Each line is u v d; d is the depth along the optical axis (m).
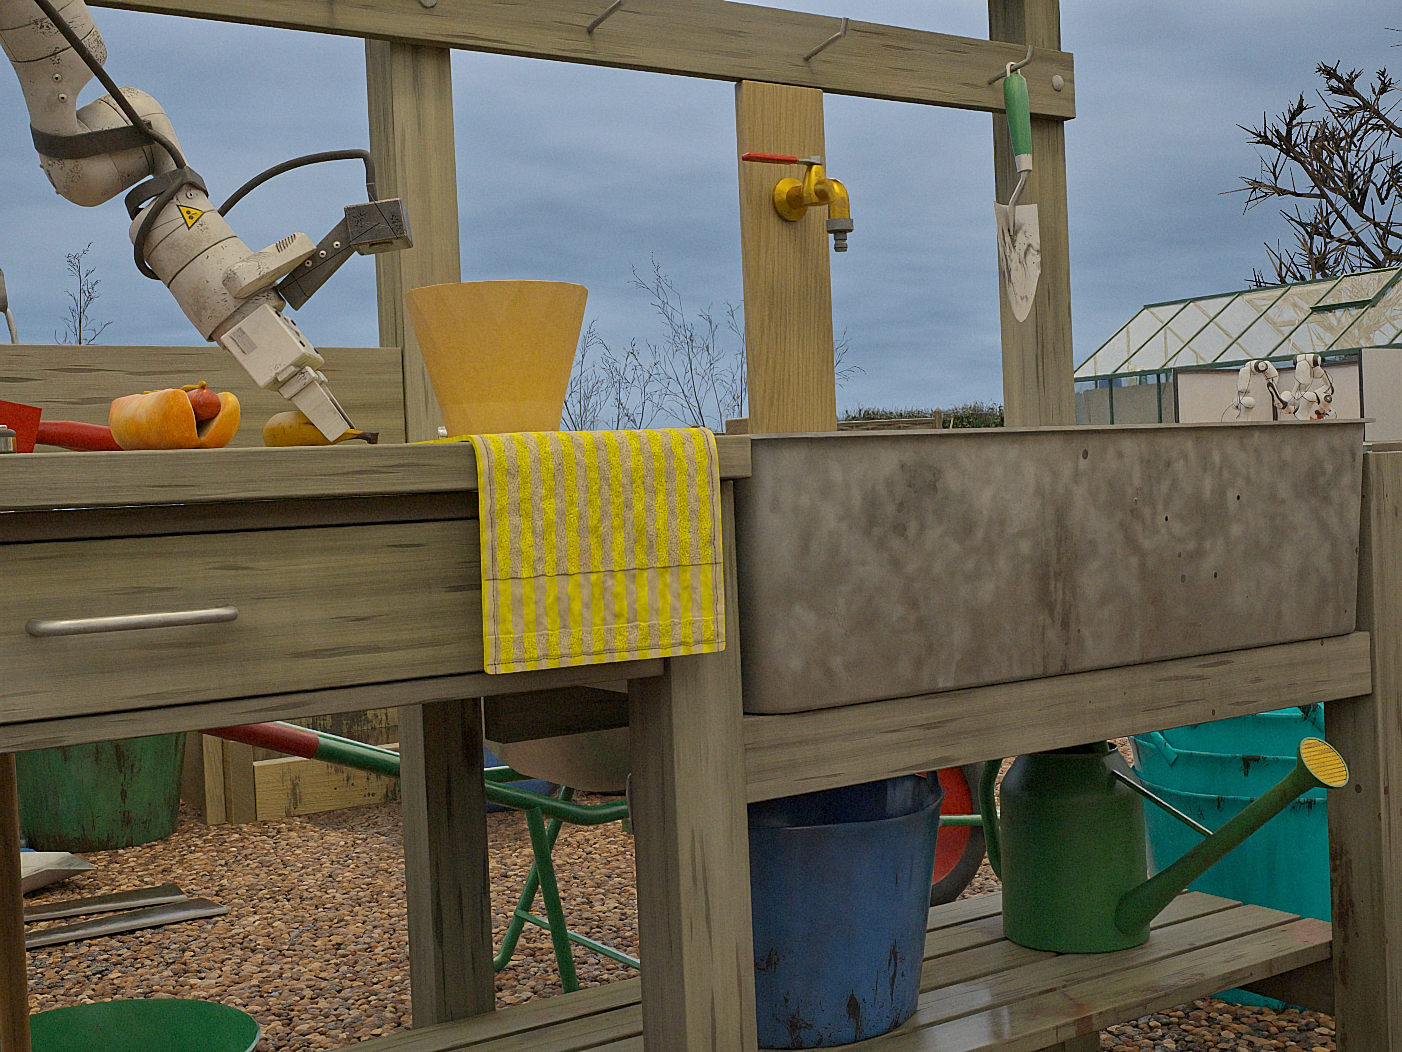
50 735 1.047
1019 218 2.128
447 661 1.195
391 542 1.171
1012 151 2.235
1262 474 1.680
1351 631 1.780
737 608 1.335
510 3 1.756
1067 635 1.536
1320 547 1.739
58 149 1.252
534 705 1.743
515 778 2.758
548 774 2.524
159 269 1.291
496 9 1.747
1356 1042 1.850
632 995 1.788
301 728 2.618
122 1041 2.407
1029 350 2.227
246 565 1.114
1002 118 2.248
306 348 1.300
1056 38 2.237
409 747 1.754
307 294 1.314
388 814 4.194
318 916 3.186
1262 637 1.693
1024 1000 1.713
